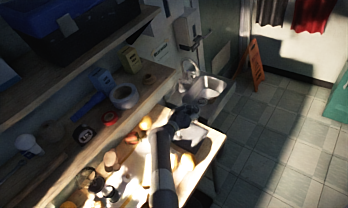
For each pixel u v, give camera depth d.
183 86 1.527
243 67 2.747
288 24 2.156
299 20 1.987
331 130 2.035
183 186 1.037
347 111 1.925
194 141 1.185
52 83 0.572
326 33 2.001
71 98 0.929
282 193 1.744
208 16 1.763
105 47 0.651
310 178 1.781
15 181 0.735
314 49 2.171
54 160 0.731
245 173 1.910
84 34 0.621
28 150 0.736
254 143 2.090
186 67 1.605
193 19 1.258
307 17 1.950
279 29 2.249
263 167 1.917
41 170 0.746
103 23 0.659
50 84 0.570
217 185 1.674
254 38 2.502
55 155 0.780
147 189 1.053
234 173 1.927
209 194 1.843
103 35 0.675
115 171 1.082
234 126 2.260
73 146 0.794
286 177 1.823
